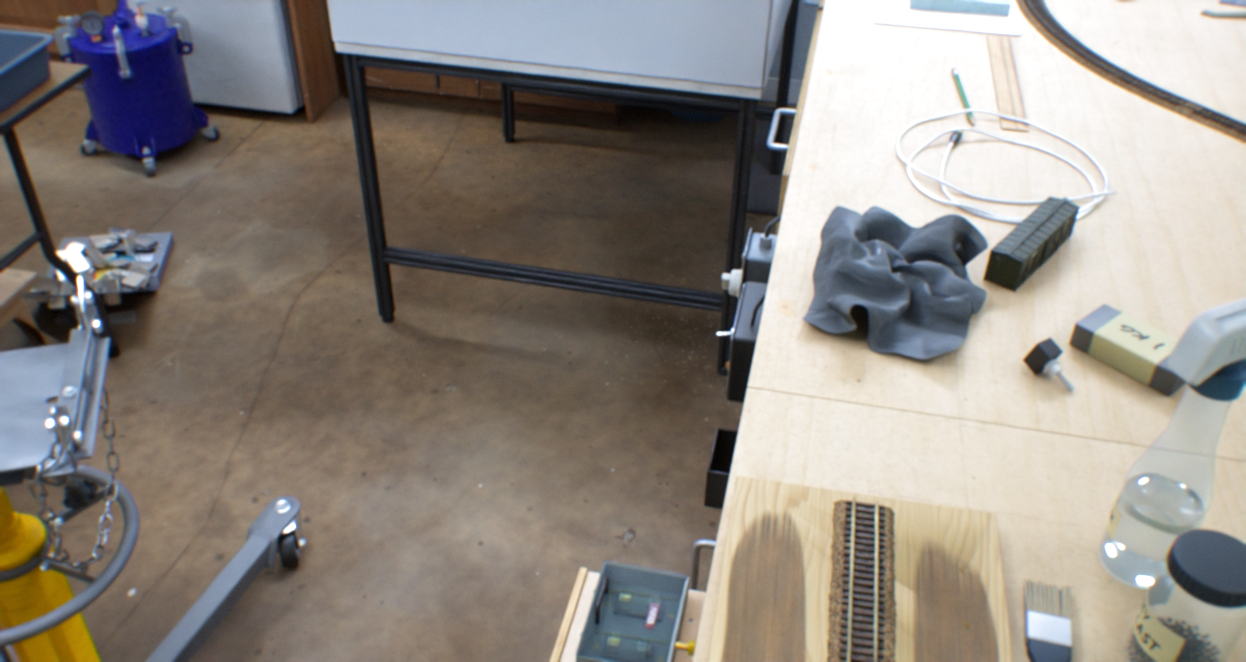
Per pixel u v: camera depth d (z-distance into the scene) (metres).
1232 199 1.276
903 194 1.273
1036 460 0.922
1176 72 1.560
